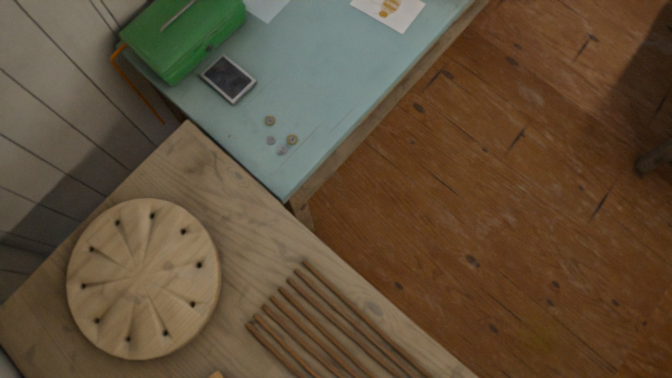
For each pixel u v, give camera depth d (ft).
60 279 2.943
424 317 5.233
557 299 5.206
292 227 3.005
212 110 3.473
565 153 5.838
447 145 5.960
